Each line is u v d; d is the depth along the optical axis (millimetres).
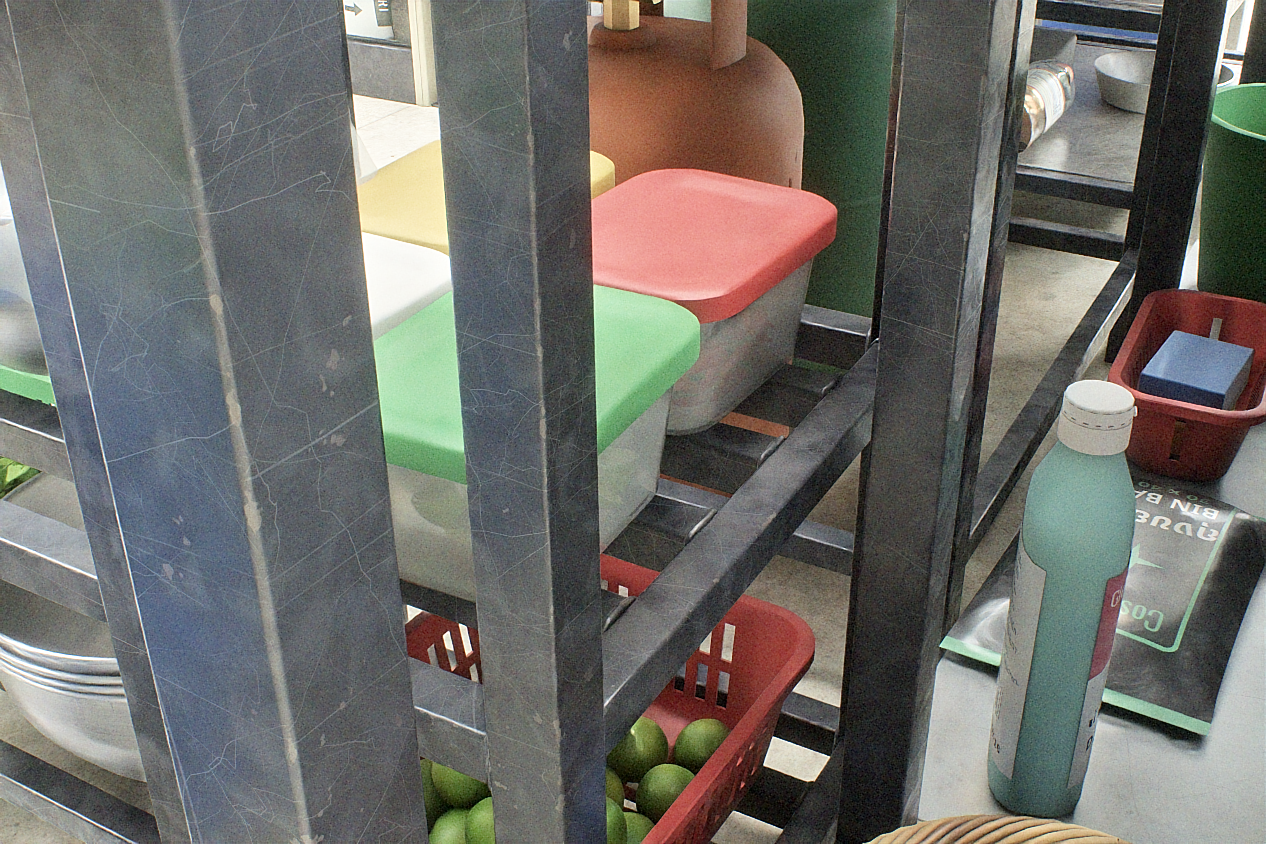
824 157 1427
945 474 695
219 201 224
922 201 631
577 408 445
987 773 879
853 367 768
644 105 1121
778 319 825
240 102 222
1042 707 802
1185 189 1285
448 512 601
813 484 680
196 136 216
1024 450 1221
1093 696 798
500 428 439
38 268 505
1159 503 1064
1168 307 1312
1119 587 764
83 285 244
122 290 239
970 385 697
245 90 223
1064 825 612
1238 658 973
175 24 208
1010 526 1388
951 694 944
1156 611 949
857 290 1518
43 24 220
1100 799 858
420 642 885
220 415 241
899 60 717
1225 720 919
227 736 285
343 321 258
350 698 289
